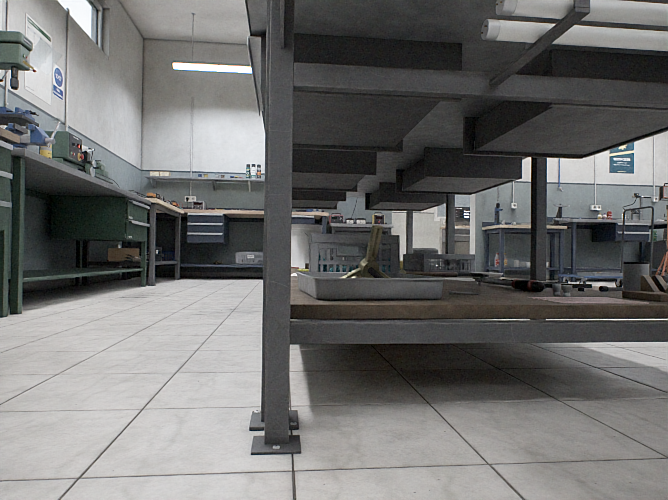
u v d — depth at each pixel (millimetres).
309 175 2400
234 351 1551
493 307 980
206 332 1926
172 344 1658
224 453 750
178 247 5894
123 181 5993
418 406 1001
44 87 3992
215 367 1326
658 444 810
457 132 2039
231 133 6853
